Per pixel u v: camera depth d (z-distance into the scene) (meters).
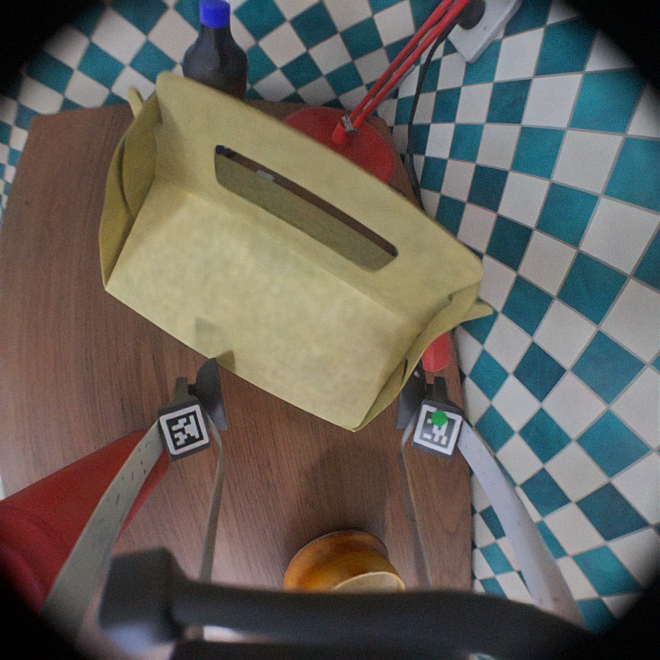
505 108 0.188
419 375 0.128
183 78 0.051
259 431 0.235
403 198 0.066
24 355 0.166
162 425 0.089
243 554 0.206
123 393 0.199
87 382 0.188
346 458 0.257
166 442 0.089
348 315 0.131
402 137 0.353
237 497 0.217
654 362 0.117
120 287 0.123
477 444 0.084
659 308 0.112
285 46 0.236
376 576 0.224
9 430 0.149
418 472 0.281
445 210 0.312
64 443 0.169
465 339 0.318
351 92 0.330
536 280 0.212
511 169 0.207
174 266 0.120
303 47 0.242
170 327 0.132
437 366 0.258
